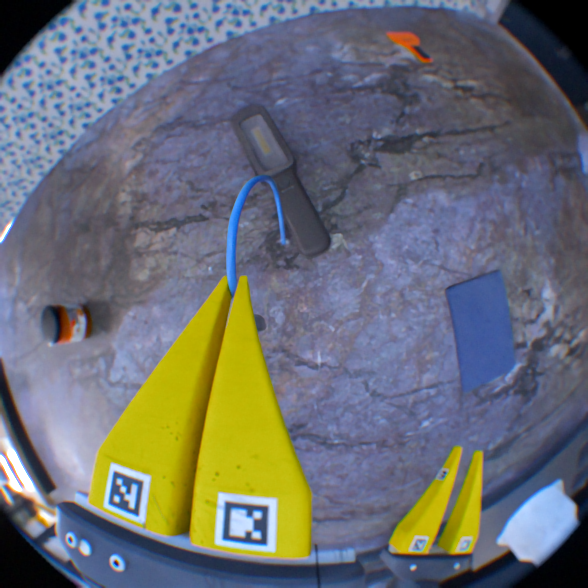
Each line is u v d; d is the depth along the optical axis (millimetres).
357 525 288
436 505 161
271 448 69
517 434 264
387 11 291
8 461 341
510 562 535
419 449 283
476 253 280
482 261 279
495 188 276
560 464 212
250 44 317
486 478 267
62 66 178
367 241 295
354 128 298
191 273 316
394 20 289
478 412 275
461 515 155
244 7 253
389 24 291
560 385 255
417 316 288
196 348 98
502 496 232
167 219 322
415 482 281
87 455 343
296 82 307
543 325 264
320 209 301
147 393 81
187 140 322
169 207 322
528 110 262
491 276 268
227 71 319
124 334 328
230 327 107
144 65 293
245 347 99
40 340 357
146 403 77
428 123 286
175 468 62
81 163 350
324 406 297
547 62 459
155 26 220
